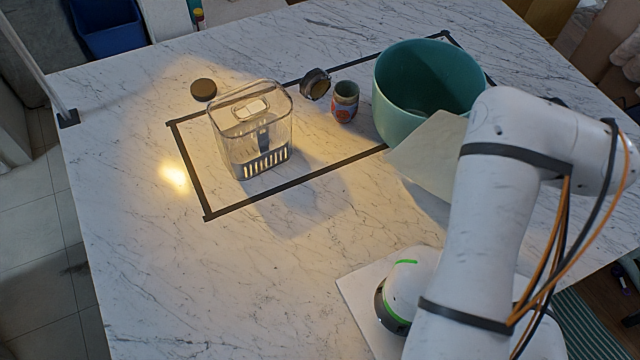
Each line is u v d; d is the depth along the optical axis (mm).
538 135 533
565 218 593
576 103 1442
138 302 1060
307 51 1534
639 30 2015
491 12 1676
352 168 1282
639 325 1812
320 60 1512
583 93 1467
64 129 1326
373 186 1251
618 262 1956
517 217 525
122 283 1083
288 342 1021
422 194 1242
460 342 495
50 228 1963
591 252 1163
